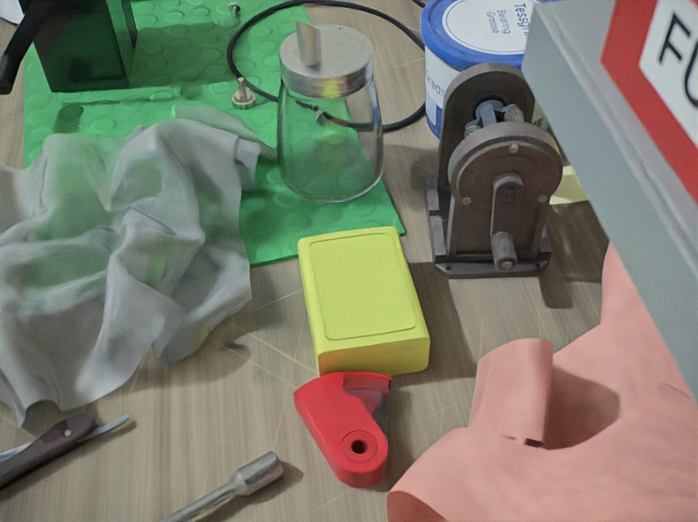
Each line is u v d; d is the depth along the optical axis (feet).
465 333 1.649
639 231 0.761
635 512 1.082
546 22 0.938
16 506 1.413
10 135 2.123
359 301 1.562
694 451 1.160
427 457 1.290
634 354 1.481
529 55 1.002
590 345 1.539
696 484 1.096
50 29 2.079
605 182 0.823
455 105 1.733
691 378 0.698
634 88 0.807
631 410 1.253
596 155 0.837
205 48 2.364
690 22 0.692
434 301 1.709
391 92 2.221
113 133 2.099
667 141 0.758
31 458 1.435
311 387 1.497
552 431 1.474
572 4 0.963
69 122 2.135
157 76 2.271
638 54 0.791
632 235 0.776
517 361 1.334
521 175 1.558
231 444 1.486
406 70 2.291
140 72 2.286
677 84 0.725
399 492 1.325
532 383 1.310
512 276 1.747
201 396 1.558
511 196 1.535
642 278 0.767
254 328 1.669
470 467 1.254
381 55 2.345
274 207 1.897
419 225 1.865
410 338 1.499
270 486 1.427
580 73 0.867
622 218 0.794
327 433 1.430
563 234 1.836
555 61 0.919
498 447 1.270
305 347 1.633
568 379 1.530
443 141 1.797
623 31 0.815
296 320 1.681
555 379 1.543
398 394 1.552
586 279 1.742
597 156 0.835
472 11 1.937
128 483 1.438
